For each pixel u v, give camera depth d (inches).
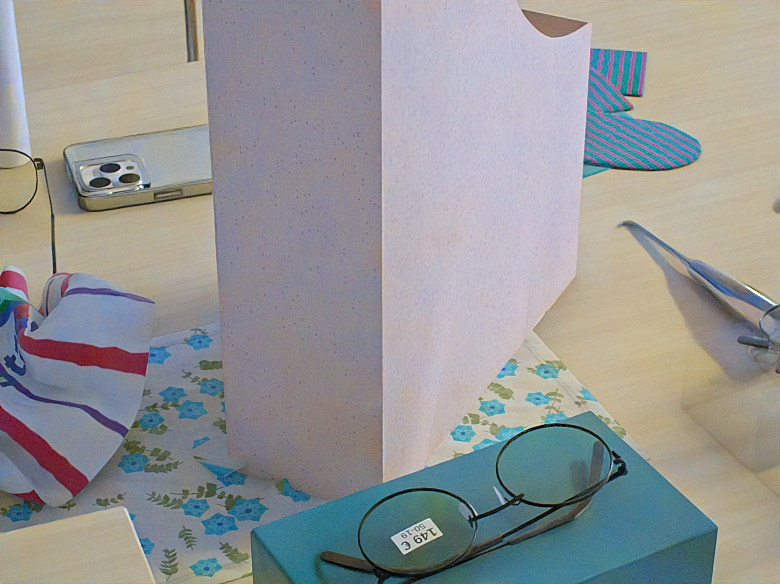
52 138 49.38
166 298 42.96
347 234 33.26
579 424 35.01
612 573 31.72
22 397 37.81
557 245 41.88
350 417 35.41
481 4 34.40
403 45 31.74
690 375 38.69
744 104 50.94
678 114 50.46
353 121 31.98
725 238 45.12
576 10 56.03
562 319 42.22
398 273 34.00
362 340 34.32
